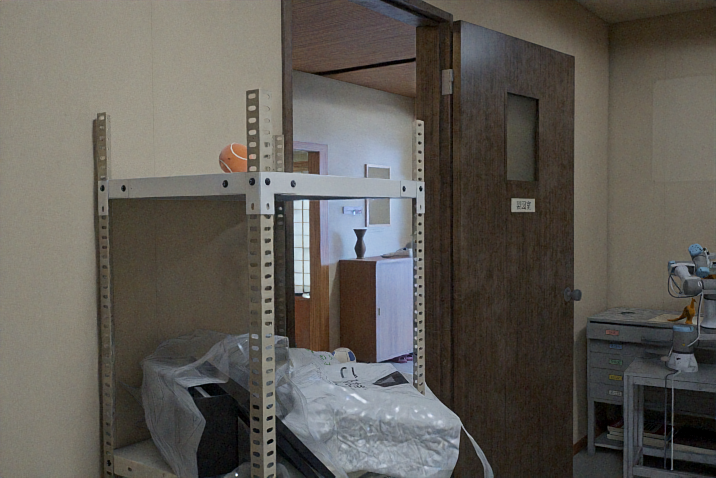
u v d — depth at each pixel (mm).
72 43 1440
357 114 6249
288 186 1262
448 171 2694
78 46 1451
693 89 4015
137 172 1571
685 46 4032
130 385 1565
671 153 4095
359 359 5967
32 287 1380
